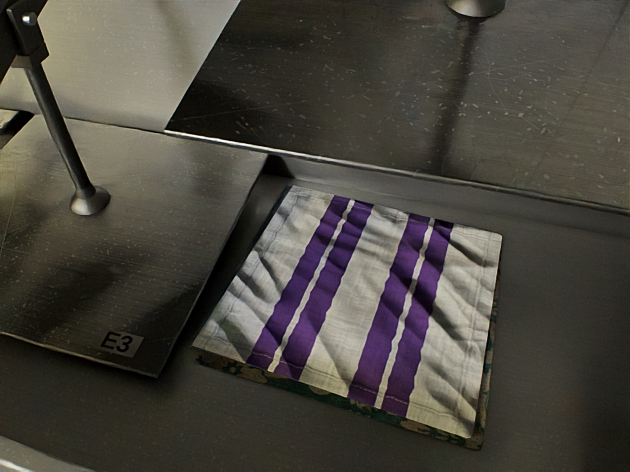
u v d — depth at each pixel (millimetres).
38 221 395
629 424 307
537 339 352
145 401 315
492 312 367
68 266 366
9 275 361
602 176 195
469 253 405
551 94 220
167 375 328
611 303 375
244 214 439
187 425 305
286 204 444
